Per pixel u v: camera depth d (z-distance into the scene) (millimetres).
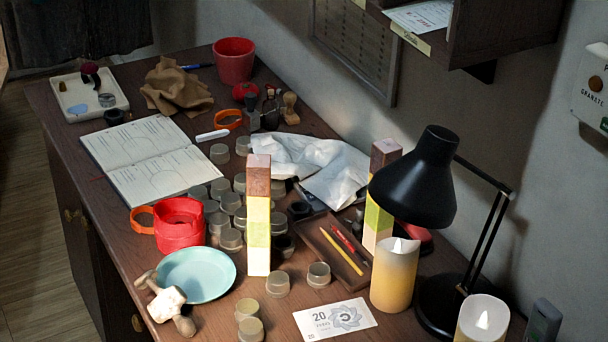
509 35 1112
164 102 1893
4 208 2784
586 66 1088
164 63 1923
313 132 1869
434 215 1117
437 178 1120
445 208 1128
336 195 1625
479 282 1456
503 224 1408
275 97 1990
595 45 1081
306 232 1579
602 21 1086
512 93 1290
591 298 1260
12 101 3343
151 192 1653
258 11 2080
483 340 1217
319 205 1632
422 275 1493
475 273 1362
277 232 1566
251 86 1951
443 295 1424
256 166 1330
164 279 1459
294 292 1450
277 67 2073
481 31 1079
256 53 2170
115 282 2040
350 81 1752
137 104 1948
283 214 1581
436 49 1099
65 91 1983
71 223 2093
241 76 2009
